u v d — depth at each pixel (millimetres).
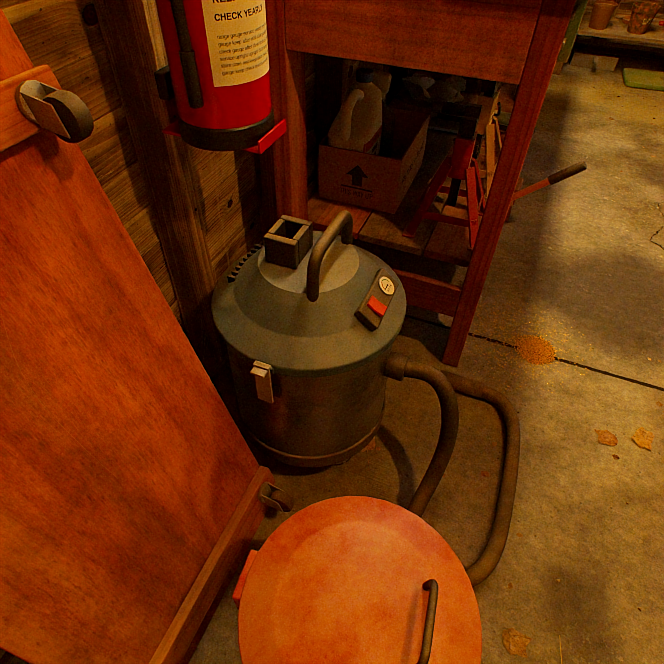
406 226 1255
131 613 701
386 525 630
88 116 481
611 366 1299
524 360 1311
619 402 1219
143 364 678
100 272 603
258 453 1110
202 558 834
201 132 724
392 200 1268
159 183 905
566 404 1213
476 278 1076
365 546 609
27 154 511
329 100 1520
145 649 732
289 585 578
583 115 2419
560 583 927
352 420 922
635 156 2125
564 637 865
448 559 609
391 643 537
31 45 652
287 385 813
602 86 2690
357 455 1109
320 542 612
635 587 923
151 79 760
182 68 645
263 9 662
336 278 786
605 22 2668
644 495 1050
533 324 1405
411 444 1130
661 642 861
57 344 561
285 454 977
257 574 594
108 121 805
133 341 659
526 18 730
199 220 970
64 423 578
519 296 1488
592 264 1600
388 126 1431
